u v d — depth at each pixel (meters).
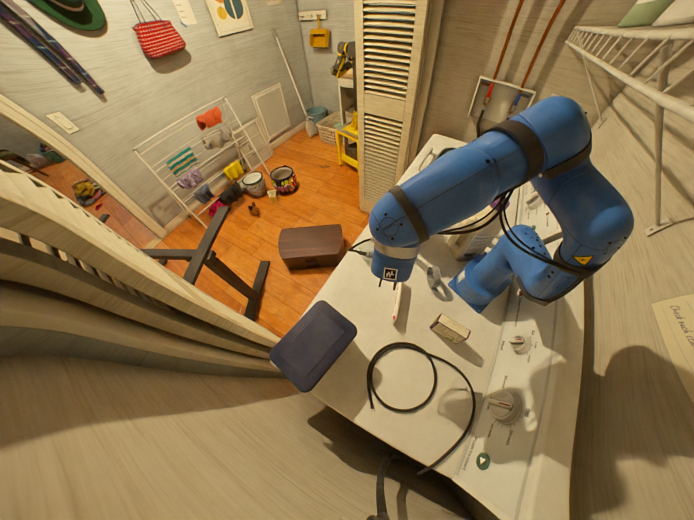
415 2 0.681
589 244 0.202
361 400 0.483
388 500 0.380
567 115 0.168
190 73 1.504
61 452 0.130
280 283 1.668
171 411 0.265
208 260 1.029
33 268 0.176
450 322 0.506
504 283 0.552
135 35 1.086
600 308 0.452
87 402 0.175
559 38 0.607
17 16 0.805
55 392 0.161
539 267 0.351
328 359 0.443
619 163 0.534
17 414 0.134
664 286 0.312
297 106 2.766
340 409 0.473
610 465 0.276
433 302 0.609
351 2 1.703
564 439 0.280
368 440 0.795
